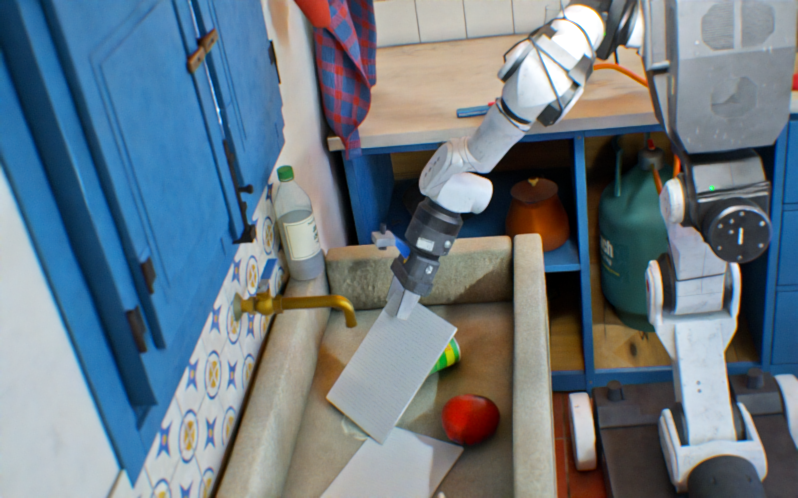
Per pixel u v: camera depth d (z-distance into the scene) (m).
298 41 2.293
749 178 1.811
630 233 2.734
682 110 1.737
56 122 1.061
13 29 1.008
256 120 1.706
